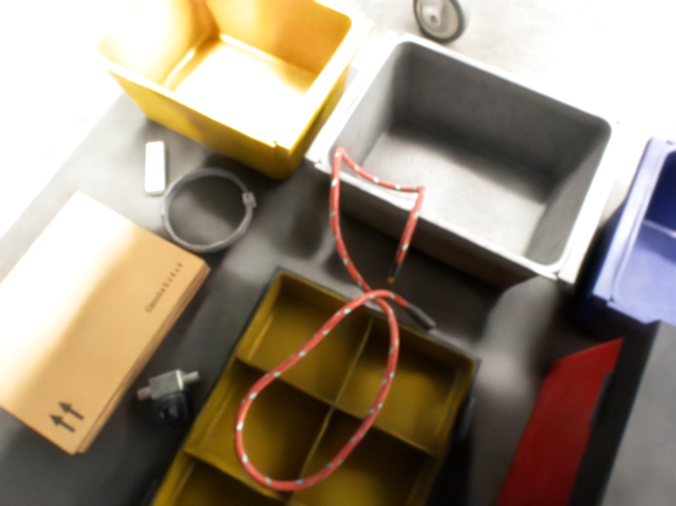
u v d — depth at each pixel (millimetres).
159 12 659
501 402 562
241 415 485
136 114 709
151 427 559
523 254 619
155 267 592
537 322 594
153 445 552
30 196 890
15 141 932
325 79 565
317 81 564
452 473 537
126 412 565
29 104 961
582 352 494
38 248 603
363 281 558
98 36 593
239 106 706
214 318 602
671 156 536
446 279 615
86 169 678
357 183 517
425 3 921
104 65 577
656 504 333
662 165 551
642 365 369
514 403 562
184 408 535
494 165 666
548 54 984
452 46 995
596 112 544
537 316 596
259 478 465
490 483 533
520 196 649
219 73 727
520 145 635
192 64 734
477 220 638
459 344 586
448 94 625
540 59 980
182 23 704
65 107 957
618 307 467
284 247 633
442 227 499
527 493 454
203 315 603
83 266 594
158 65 697
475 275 601
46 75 985
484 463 540
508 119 610
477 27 1011
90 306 576
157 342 583
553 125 583
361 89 560
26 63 997
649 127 921
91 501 533
